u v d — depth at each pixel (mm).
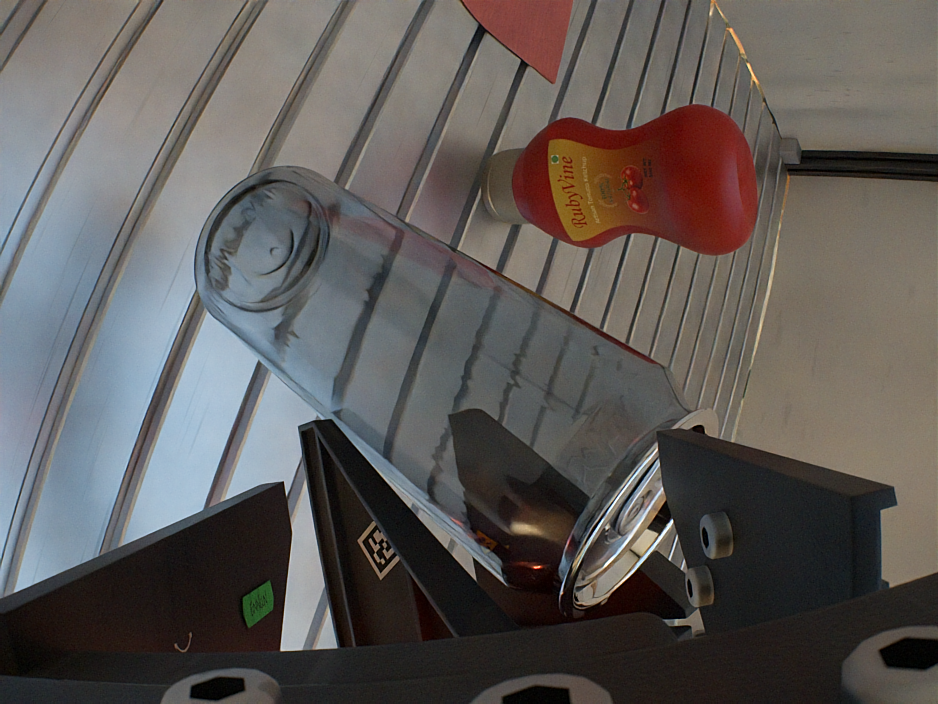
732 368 854
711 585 93
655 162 373
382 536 168
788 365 878
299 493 391
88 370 289
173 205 311
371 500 163
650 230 410
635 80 602
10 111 242
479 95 454
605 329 607
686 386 753
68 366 292
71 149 268
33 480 283
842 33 690
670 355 711
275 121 346
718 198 357
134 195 295
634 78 601
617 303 617
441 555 156
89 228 281
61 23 250
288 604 390
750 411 891
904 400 756
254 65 329
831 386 827
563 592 142
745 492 76
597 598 166
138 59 283
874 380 792
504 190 452
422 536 159
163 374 331
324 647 414
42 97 252
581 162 409
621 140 393
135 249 300
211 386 339
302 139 359
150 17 283
